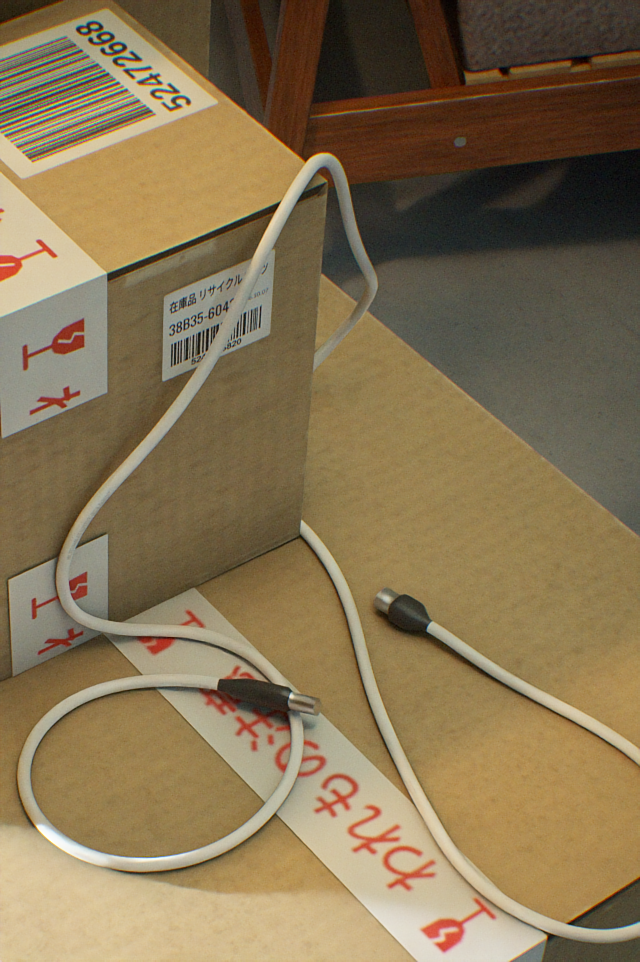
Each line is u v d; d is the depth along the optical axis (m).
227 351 0.992
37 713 1.031
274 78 1.971
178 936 0.953
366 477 1.140
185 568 1.072
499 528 1.117
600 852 0.987
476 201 2.282
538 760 1.021
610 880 0.977
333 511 1.123
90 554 1.023
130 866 0.971
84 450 0.980
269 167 0.969
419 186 2.296
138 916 0.959
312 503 1.127
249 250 0.961
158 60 1.018
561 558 1.104
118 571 1.044
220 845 0.978
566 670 1.057
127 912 0.960
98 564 1.031
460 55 2.024
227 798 1.002
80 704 1.033
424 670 1.055
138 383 0.974
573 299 2.184
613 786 1.012
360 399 1.178
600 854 0.987
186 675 1.037
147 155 0.974
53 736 1.023
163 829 0.990
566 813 1.001
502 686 1.049
